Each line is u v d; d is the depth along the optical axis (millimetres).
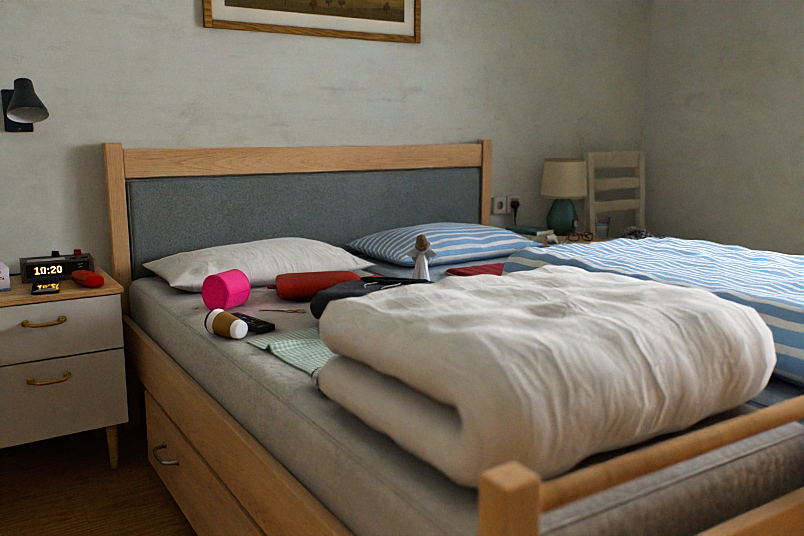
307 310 2102
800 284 1712
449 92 3230
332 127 2952
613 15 3688
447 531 997
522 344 1060
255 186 2750
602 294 1362
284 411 1437
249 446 1531
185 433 1951
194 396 1844
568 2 3515
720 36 3522
